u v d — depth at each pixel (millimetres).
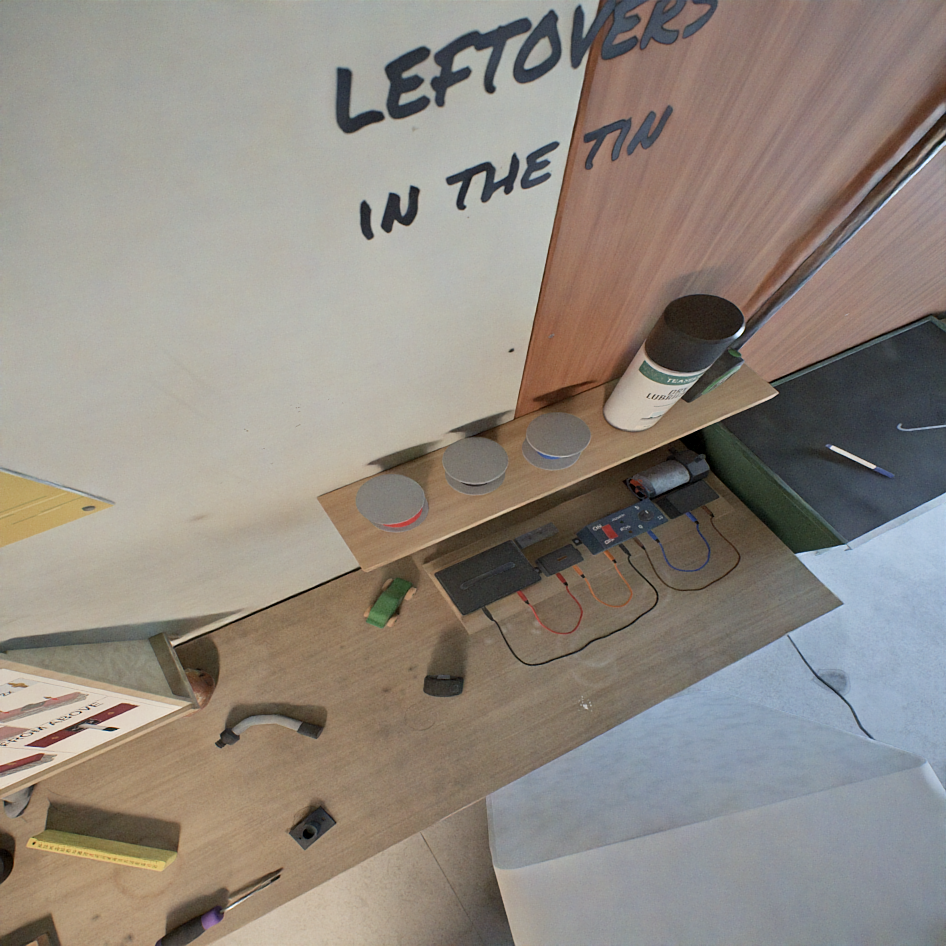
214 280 225
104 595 540
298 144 185
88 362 237
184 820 839
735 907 783
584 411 583
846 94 294
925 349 1120
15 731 627
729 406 587
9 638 537
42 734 657
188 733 893
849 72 278
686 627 973
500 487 543
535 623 974
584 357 498
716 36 219
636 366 463
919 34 273
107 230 184
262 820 840
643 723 1458
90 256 190
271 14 147
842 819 832
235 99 163
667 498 1006
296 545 680
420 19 165
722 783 957
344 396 368
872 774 871
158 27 139
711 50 225
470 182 235
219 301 237
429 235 256
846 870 803
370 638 961
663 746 1229
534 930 770
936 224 584
